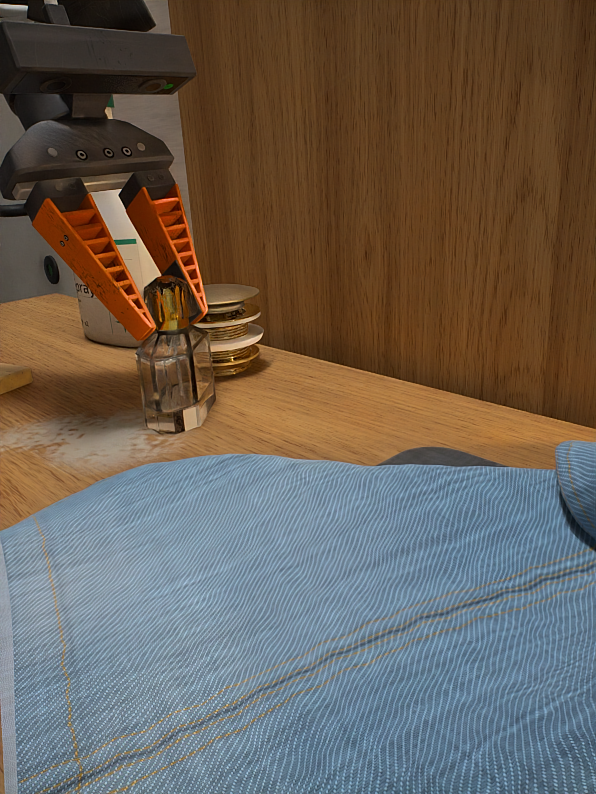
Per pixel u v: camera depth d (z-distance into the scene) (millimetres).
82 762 187
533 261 408
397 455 365
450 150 428
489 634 221
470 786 158
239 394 479
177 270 435
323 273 544
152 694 209
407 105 442
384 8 435
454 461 354
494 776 158
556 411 425
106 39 381
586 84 358
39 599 258
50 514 313
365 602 241
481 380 460
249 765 182
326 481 304
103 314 613
